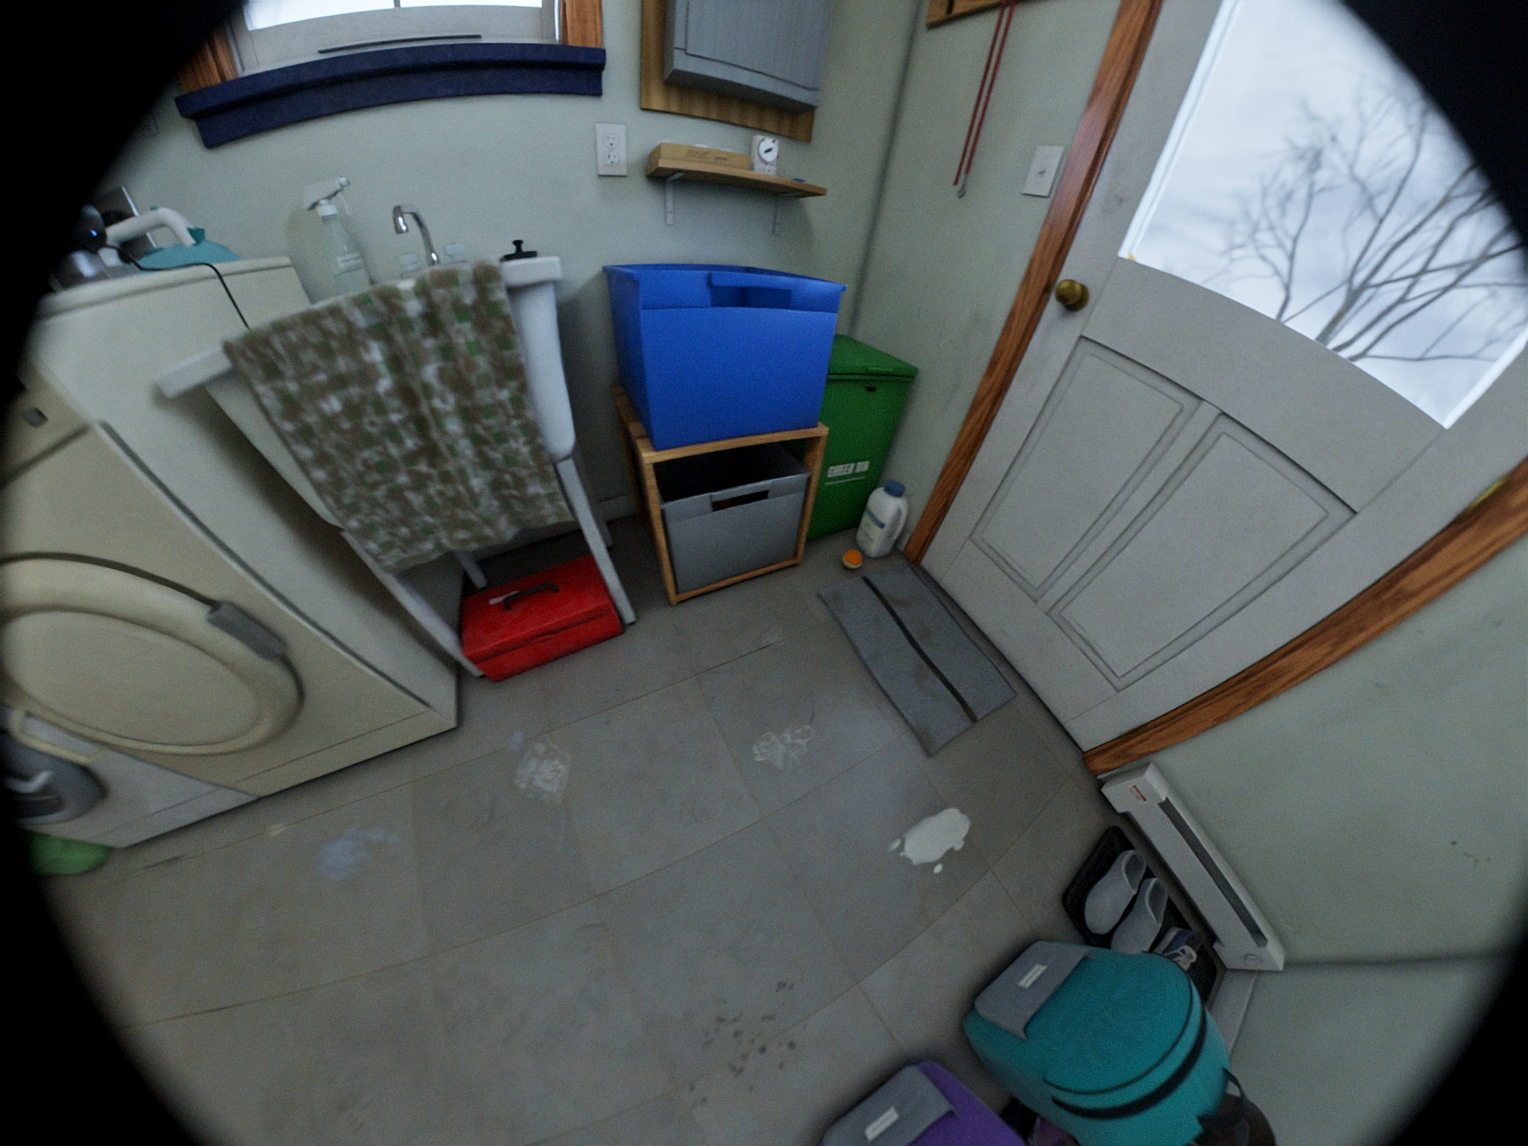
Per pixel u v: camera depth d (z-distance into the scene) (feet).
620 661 2.941
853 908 1.978
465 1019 1.104
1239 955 1.321
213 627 0.683
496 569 3.364
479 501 1.479
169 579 0.510
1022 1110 1.054
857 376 2.779
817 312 1.957
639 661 2.971
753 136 1.816
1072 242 1.590
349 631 1.390
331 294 1.181
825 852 2.210
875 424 3.365
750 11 0.936
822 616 3.563
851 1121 0.995
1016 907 1.993
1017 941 1.832
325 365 0.729
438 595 2.559
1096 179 1.236
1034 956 1.570
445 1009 1.099
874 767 2.653
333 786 1.675
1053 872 2.158
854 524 4.512
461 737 2.240
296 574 1.065
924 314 2.863
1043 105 1.158
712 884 1.985
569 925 1.648
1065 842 2.315
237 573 0.733
